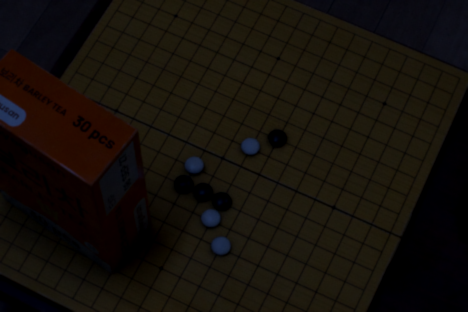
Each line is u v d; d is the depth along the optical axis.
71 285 1.110
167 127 1.198
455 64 1.551
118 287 1.110
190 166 1.167
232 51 1.245
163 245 1.132
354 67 1.237
